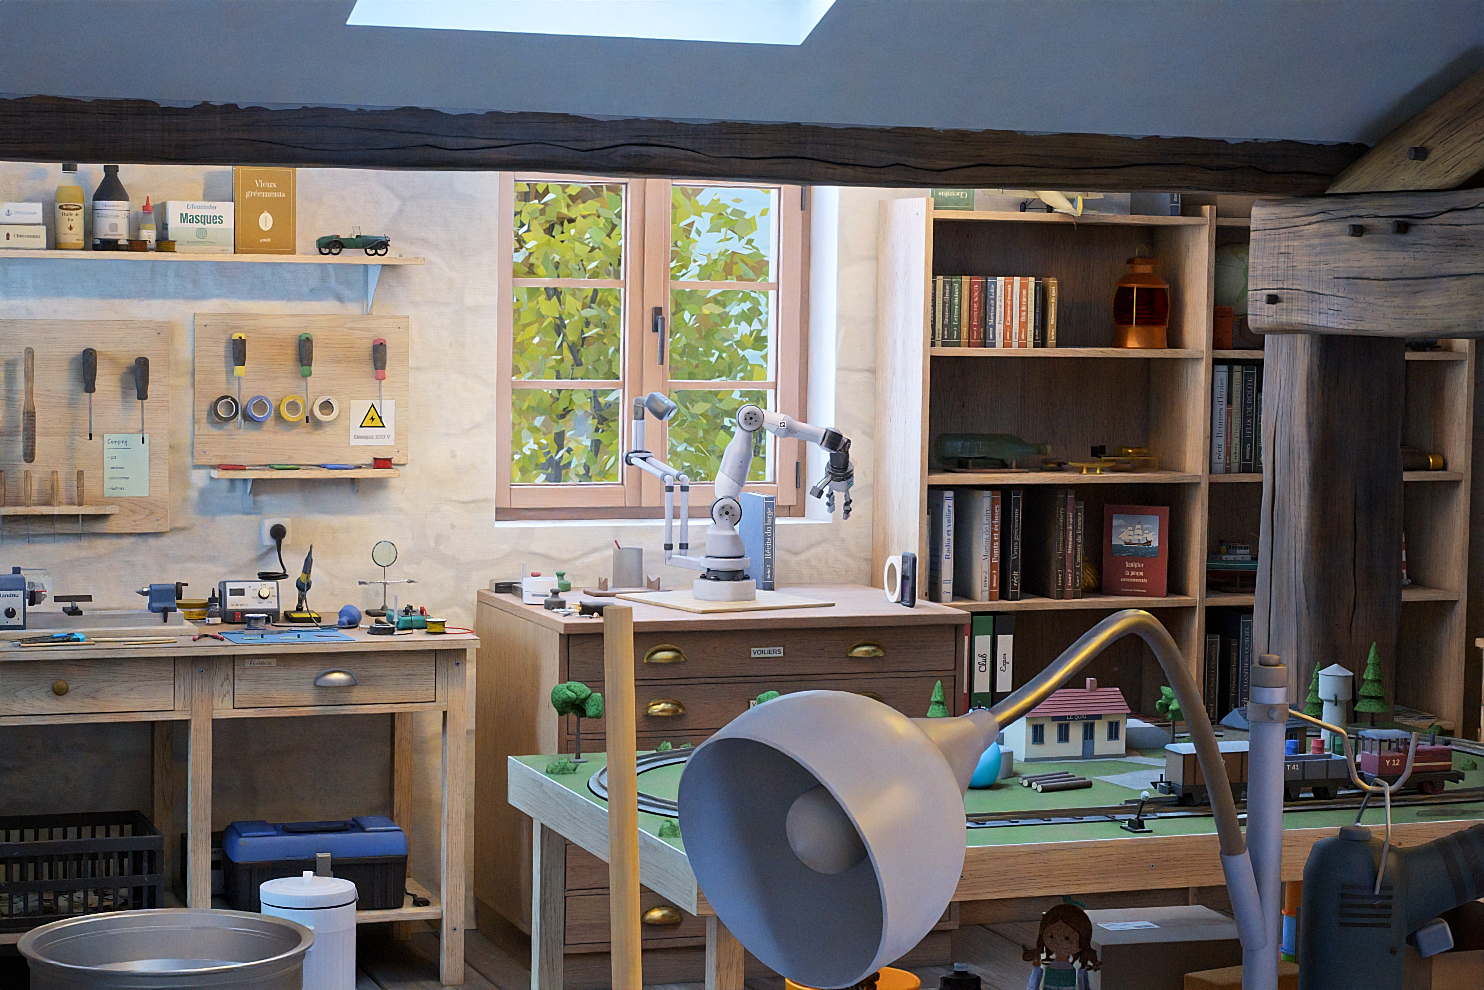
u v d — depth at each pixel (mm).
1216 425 7905
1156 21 5234
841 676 7103
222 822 7348
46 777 7195
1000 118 5567
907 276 7635
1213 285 7821
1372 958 1781
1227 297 7943
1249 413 7942
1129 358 8083
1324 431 5907
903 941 1493
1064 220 7666
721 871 1576
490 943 7423
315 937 6558
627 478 7824
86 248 7138
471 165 5279
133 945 6440
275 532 7269
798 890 1591
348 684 6818
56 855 6685
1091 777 5229
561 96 5254
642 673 6930
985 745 1599
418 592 7479
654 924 6984
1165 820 4821
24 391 7094
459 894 6969
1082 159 5681
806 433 7263
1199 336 7852
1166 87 5515
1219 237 8151
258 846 6870
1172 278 7985
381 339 7338
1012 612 8017
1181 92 5545
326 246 7201
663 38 5077
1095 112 5590
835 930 1575
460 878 6967
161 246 7009
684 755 5335
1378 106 5717
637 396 7586
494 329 7495
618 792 1019
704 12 5099
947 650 7192
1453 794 5041
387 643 6837
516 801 5305
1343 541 5935
